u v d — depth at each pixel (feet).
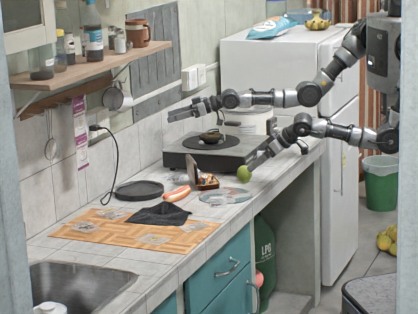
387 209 17.020
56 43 9.065
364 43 11.016
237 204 9.963
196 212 9.767
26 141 9.022
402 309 4.085
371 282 11.974
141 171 11.358
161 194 10.358
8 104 5.331
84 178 10.111
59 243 9.048
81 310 8.532
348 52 11.166
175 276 8.326
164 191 10.481
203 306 9.100
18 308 5.530
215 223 9.383
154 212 9.771
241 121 12.109
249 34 13.062
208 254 9.017
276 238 13.129
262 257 12.311
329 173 13.063
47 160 9.396
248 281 10.223
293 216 12.912
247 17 14.460
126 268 8.349
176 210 9.777
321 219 13.331
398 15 10.398
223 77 13.345
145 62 11.291
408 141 3.854
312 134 10.165
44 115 9.282
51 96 9.367
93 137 10.011
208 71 13.181
